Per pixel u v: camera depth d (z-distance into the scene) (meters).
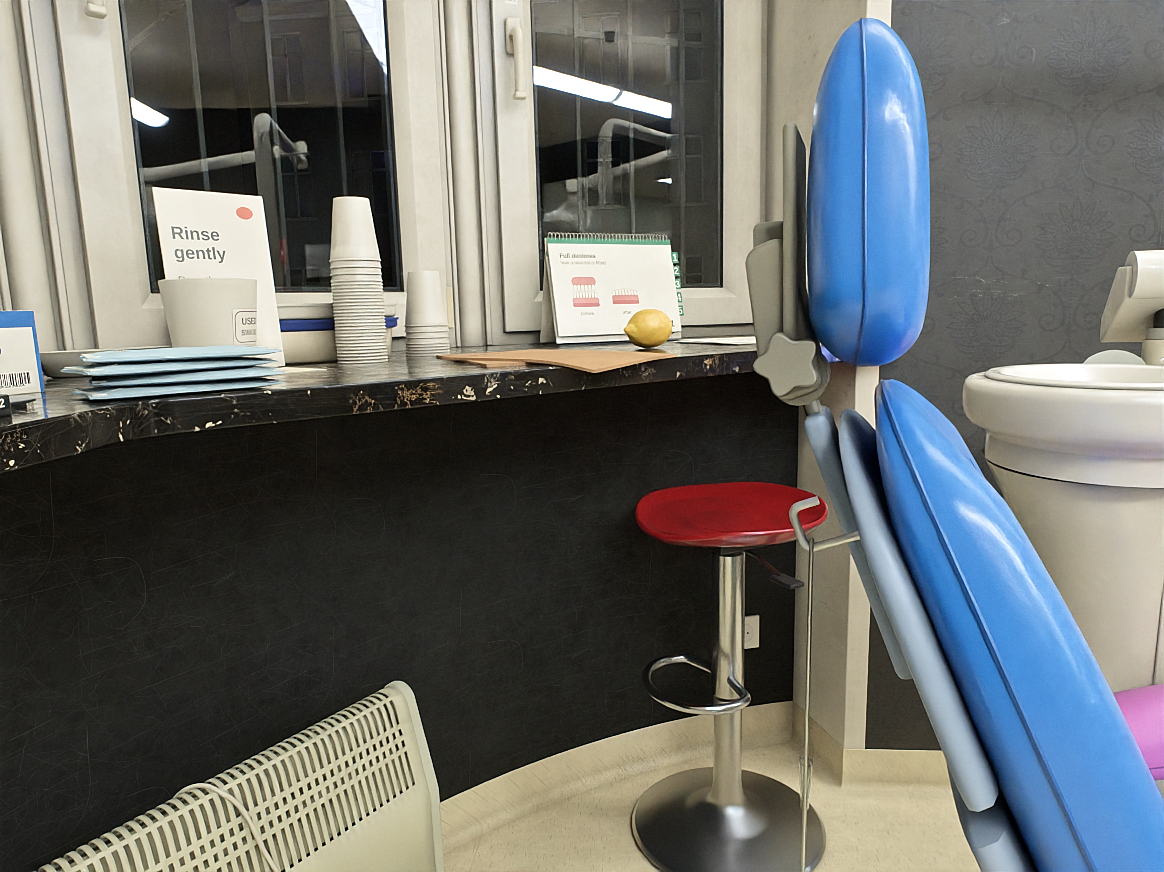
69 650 1.046
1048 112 1.497
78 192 1.165
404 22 1.513
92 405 0.707
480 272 1.721
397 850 1.290
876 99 0.436
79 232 1.183
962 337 1.580
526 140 1.686
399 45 1.519
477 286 1.706
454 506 1.538
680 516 1.564
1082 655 0.355
